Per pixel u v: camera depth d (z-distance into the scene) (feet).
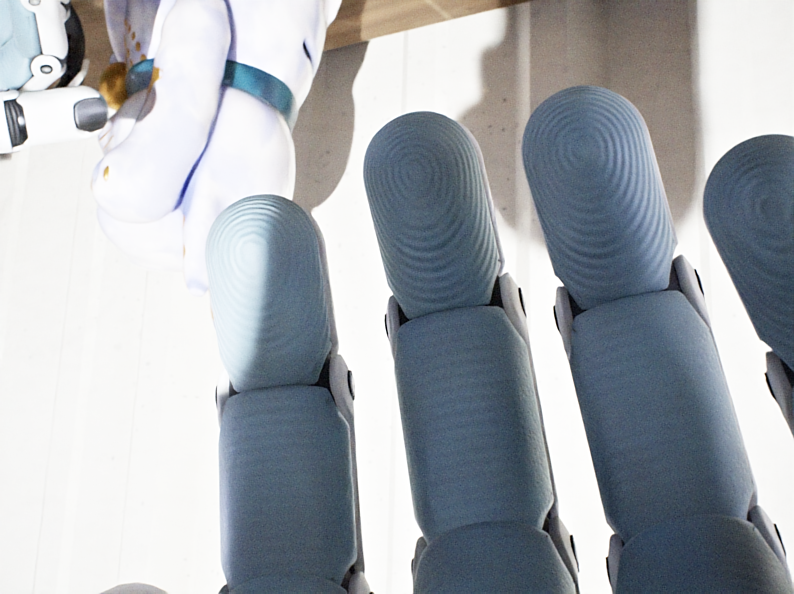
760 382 1.497
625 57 1.734
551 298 1.623
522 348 0.406
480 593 0.350
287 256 0.398
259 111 1.354
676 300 0.366
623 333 0.363
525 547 0.367
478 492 0.380
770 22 1.632
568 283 0.378
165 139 1.236
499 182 1.788
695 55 1.670
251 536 0.382
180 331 1.976
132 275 2.134
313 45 1.463
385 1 1.766
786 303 0.309
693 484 0.344
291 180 1.428
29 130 1.077
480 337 0.398
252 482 0.388
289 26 1.405
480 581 0.354
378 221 0.409
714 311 1.551
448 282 0.402
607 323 0.366
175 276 1.998
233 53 1.373
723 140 1.608
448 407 0.391
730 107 1.616
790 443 1.468
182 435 1.934
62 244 2.252
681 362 0.357
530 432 0.393
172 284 1.994
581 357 0.373
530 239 1.664
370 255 1.874
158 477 1.900
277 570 0.375
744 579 0.318
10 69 1.102
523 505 0.381
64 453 2.086
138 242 1.357
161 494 1.893
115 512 2.004
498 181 1.789
